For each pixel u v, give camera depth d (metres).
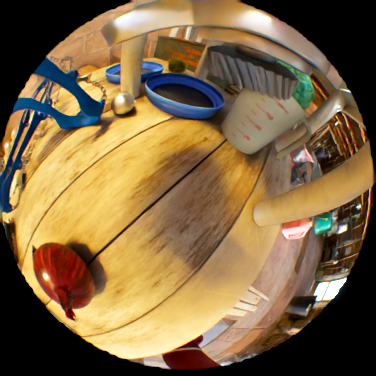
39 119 0.059
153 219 0.127
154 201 0.136
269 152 0.253
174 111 0.186
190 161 0.169
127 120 0.166
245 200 0.173
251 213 0.167
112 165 0.135
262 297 0.753
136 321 0.063
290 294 0.789
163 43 0.291
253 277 0.127
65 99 0.143
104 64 0.433
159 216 0.131
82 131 0.135
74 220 0.095
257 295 0.762
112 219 0.113
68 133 0.125
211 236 0.138
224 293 0.109
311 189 0.076
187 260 0.120
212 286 0.111
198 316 0.086
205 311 0.092
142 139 0.161
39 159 0.088
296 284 0.908
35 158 0.083
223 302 0.102
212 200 0.157
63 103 0.137
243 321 0.563
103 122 0.152
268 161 0.235
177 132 0.183
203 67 0.238
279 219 0.119
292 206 0.099
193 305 0.094
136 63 0.117
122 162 0.140
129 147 0.150
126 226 0.116
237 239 0.145
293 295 0.791
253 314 0.621
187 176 0.159
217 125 0.222
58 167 0.104
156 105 0.187
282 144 0.249
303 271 1.058
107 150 0.139
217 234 0.141
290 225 1.088
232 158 0.197
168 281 0.104
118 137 0.151
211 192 0.161
